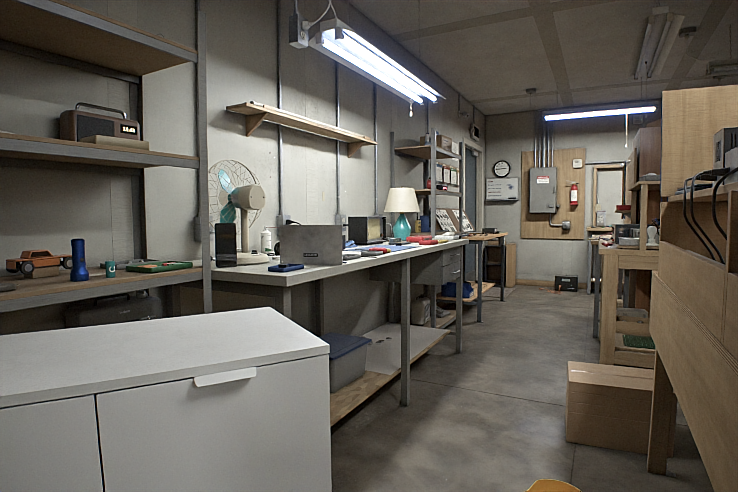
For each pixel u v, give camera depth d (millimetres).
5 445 536
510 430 2128
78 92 1440
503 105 5966
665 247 1417
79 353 712
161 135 1739
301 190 2584
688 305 1033
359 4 3034
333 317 2931
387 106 3586
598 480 1691
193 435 661
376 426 2194
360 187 3216
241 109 2019
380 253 2075
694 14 3070
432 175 3494
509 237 6526
